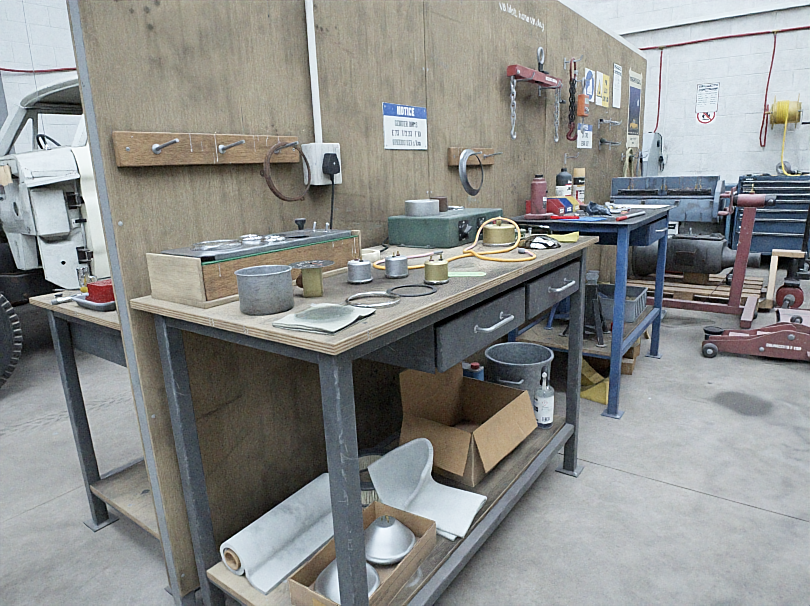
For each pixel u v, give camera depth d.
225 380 1.340
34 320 4.549
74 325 1.603
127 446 2.281
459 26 2.040
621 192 3.700
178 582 1.293
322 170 1.474
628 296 3.058
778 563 1.449
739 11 5.313
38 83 5.354
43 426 2.500
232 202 1.299
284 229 1.443
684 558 1.492
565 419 1.919
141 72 1.081
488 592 1.410
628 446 2.112
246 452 1.421
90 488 1.708
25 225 2.945
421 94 1.887
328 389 0.834
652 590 1.385
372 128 1.692
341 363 0.823
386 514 1.381
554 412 2.437
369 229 1.736
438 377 1.811
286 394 1.517
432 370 1.098
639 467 1.961
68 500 1.896
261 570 1.221
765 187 5.143
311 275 1.042
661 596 1.363
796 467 1.901
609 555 1.522
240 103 1.284
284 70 1.381
